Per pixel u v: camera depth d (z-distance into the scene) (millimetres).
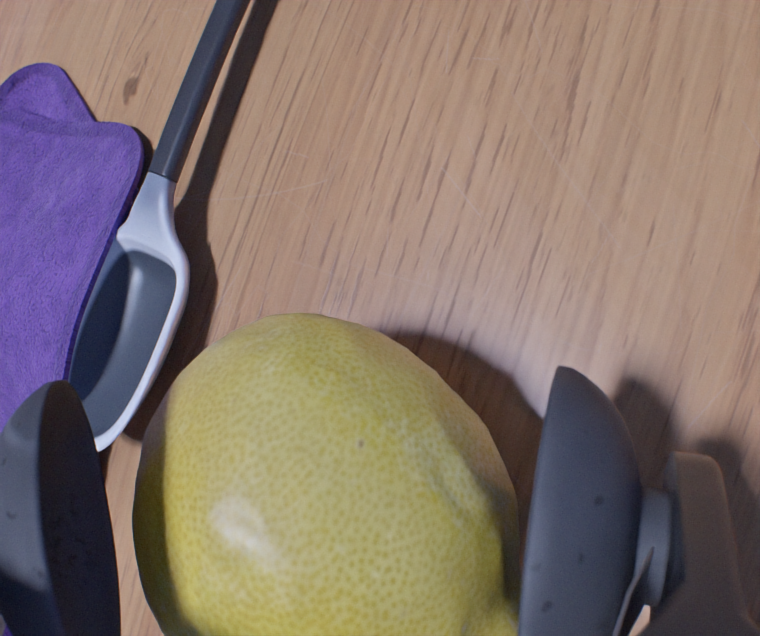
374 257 134
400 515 75
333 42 143
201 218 151
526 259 124
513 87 128
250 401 78
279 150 145
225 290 146
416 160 133
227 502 73
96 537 95
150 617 146
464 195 129
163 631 82
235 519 72
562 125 124
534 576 62
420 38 136
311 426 76
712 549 58
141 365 147
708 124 114
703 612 51
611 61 122
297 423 76
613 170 120
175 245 139
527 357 122
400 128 135
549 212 123
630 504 69
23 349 144
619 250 118
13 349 146
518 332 123
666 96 118
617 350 117
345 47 142
